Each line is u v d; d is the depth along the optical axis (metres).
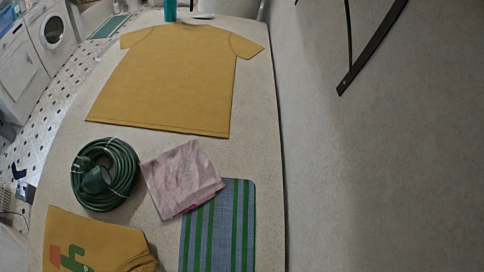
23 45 0.704
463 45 0.074
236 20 0.949
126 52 0.655
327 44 0.367
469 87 0.078
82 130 0.446
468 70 0.075
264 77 0.713
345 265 0.225
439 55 0.111
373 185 0.215
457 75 0.091
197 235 0.390
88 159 0.350
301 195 0.428
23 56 0.760
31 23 0.701
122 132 0.478
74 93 1.365
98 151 0.403
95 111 0.484
